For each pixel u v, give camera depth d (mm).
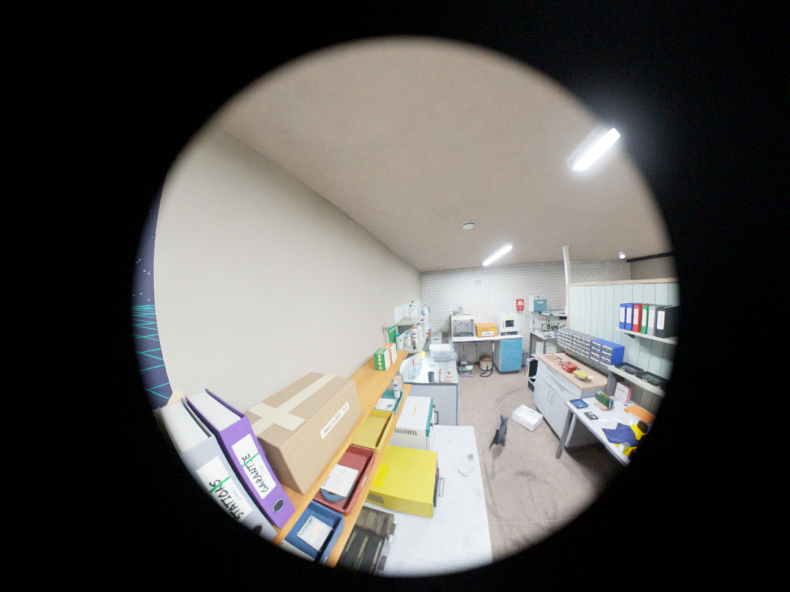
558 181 566
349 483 418
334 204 755
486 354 3603
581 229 1120
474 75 213
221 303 296
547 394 1580
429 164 541
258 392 359
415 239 1470
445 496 605
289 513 176
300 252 561
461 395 2536
